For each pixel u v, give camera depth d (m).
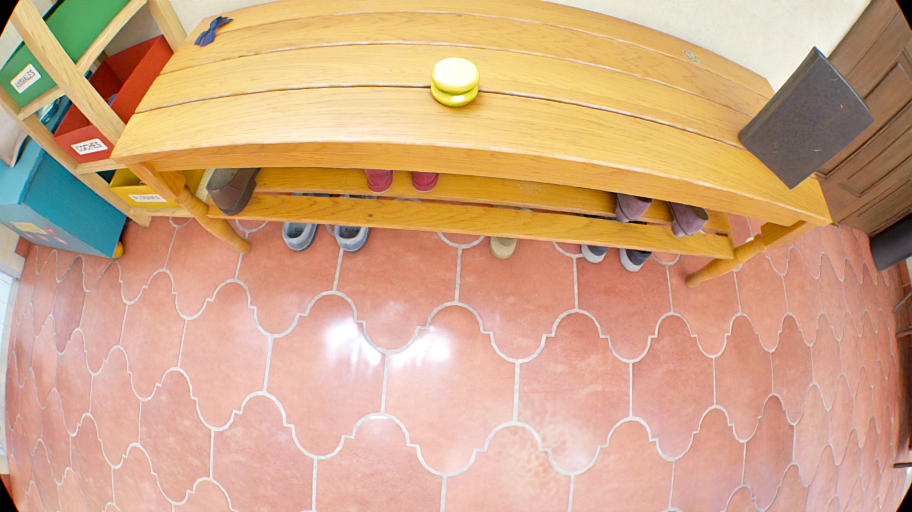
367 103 0.362
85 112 0.309
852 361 0.701
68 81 0.240
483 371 0.699
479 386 0.688
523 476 0.620
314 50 0.401
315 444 0.623
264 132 0.345
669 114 0.388
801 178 0.337
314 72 0.383
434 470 0.622
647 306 0.764
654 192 0.414
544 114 0.367
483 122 0.357
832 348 0.723
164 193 0.460
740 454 0.620
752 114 0.420
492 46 0.411
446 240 0.804
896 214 0.704
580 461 0.632
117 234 0.698
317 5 0.451
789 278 0.814
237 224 0.796
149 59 0.444
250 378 0.661
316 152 0.361
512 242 0.784
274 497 0.567
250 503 0.553
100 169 0.472
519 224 0.596
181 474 0.550
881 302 0.802
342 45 0.409
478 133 0.351
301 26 0.426
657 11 0.449
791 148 0.321
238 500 0.552
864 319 0.767
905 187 0.532
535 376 0.699
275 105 0.361
